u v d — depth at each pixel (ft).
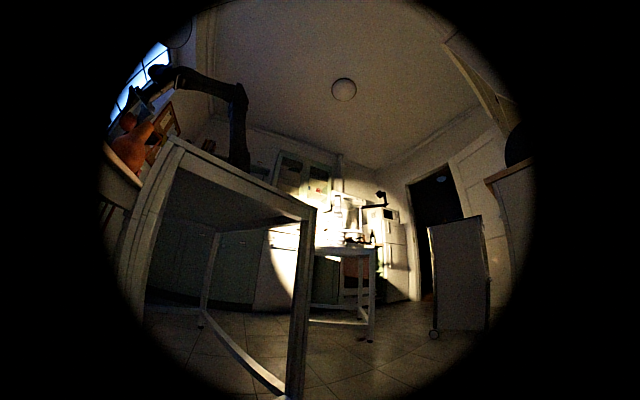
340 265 6.074
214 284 4.095
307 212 1.629
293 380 0.990
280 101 7.125
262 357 2.099
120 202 1.169
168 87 1.255
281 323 3.893
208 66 5.140
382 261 7.213
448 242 3.237
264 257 5.040
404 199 9.164
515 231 1.135
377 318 4.662
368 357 2.291
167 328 1.994
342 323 3.192
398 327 3.708
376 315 5.002
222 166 1.010
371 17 3.586
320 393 1.340
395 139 8.757
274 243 5.349
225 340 1.795
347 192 10.258
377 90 6.187
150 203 0.647
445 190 13.518
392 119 7.504
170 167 0.743
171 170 0.746
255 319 3.881
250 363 1.389
